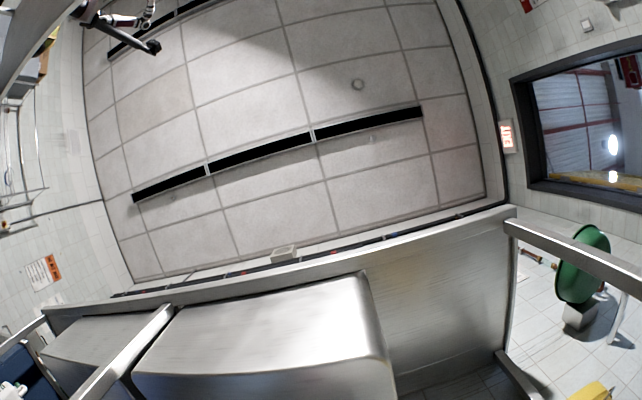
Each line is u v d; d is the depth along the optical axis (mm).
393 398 345
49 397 509
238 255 2737
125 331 502
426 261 592
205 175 2462
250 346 396
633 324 414
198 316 536
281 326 440
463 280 607
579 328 587
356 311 433
